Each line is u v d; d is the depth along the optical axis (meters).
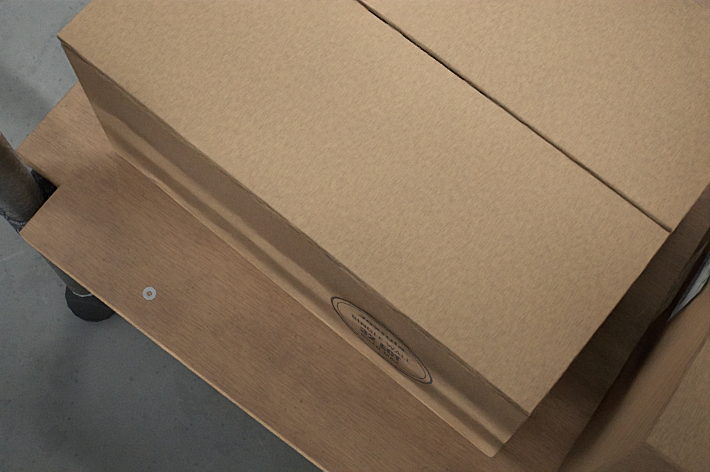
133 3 0.579
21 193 0.685
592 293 0.529
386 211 0.542
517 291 0.529
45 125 0.722
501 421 0.560
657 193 0.546
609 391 0.654
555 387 0.668
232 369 0.671
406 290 0.530
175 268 0.691
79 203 0.705
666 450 0.404
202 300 0.685
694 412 0.408
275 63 0.568
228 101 0.561
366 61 0.568
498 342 0.522
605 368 0.672
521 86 0.564
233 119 0.558
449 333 0.523
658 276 0.690
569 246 0.537
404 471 0.652
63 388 0.909
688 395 0.410
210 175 0.579
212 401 0.906
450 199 0.544
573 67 0.567
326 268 0.562
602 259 0.535
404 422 0.661
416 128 0.556
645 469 0.434
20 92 0.994
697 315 0.484
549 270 0.533
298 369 0.671
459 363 0.528
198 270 0.691
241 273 0.690
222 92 0.562
